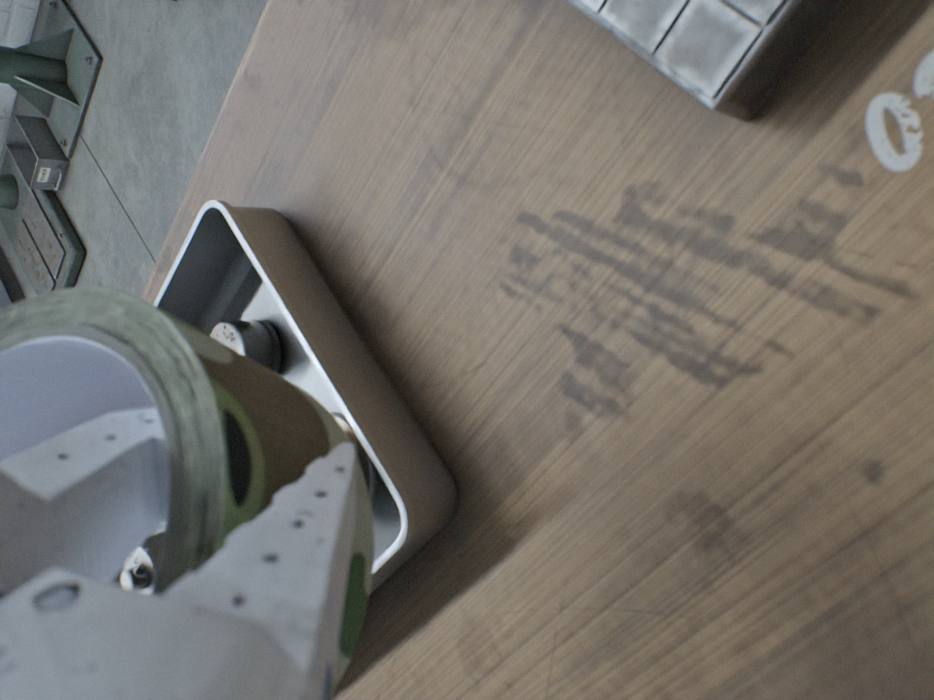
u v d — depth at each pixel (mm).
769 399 210
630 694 248
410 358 297
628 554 244
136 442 130
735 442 217
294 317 287
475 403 278
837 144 192
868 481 196
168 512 126
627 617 246
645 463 236
